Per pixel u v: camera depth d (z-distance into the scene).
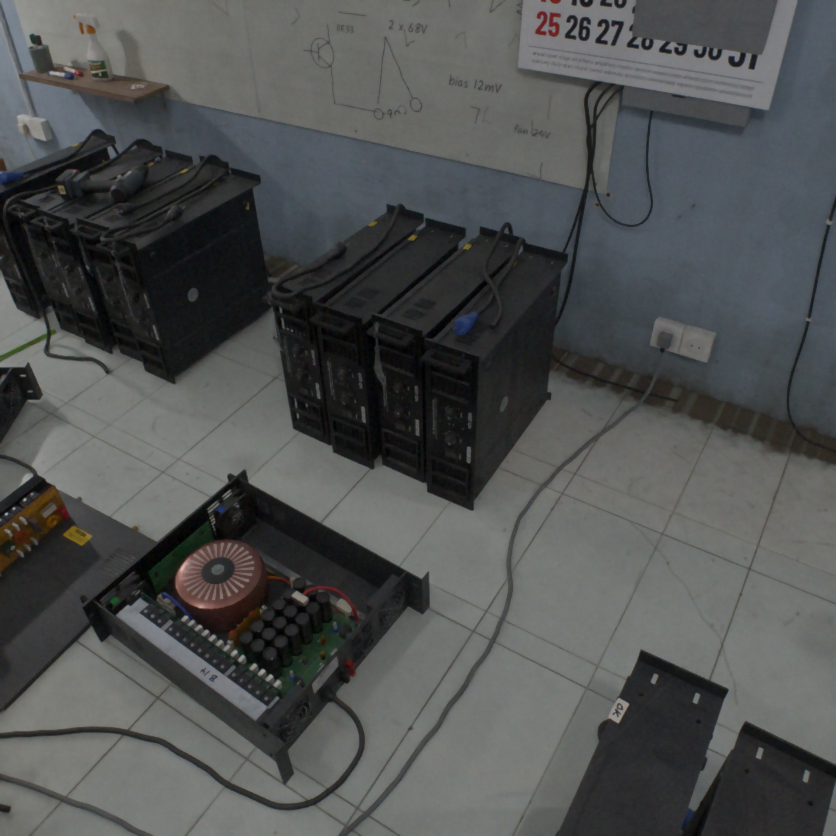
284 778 1.449
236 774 1.486
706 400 2.323
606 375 2.427
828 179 1.798
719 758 1.488
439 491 2.027
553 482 2.075
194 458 2.175
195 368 2.499
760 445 2.167
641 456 2.144
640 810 0.964
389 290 1.932
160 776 1.484
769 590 1.789
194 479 2.111
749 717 1.551
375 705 1.594
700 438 2.195
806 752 0.989
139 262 2.144
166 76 2.777
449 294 1.912
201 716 1.580
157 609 1.670
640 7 1.755
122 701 1.608
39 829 1.407
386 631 1.718
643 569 1.846
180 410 2.338
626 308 2.313
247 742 1.536
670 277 2.174
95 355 2.568
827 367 2.072
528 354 1.988
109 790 1.464
